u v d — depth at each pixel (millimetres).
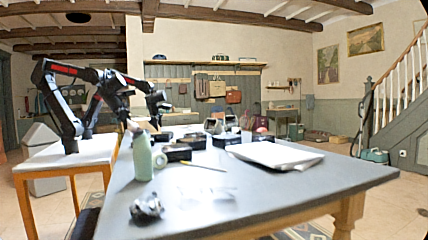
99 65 7160
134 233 363
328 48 4771
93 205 2067
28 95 5930
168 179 627
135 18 3771
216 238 508
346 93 4451
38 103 6034
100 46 5703
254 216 417
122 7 3466
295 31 5035
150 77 4050
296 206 451
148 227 382
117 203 480
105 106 7354
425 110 2215
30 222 688
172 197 506
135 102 3906
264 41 4783
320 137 4616
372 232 1403
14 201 2087
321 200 474
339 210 644
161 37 4065
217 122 1307
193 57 4298
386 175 558
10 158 4052
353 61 4211
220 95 4408
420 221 1373
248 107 4776
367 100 2988
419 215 1461
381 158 2586
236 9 4076
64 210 1956
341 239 660
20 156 4235
